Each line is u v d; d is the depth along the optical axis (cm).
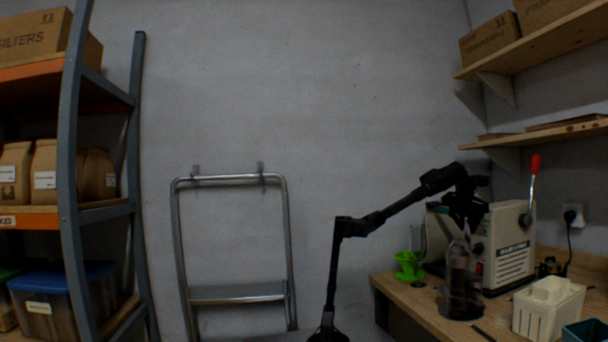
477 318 64.0
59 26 57.2
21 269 59.6
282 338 89.2
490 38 96.3
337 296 110.3
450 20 130.6
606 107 69.9
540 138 79.8
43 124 87.4
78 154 78.1
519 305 52.6
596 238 74.5
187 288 90.5
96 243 90.9
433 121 124.0
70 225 51.1
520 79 107.1
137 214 91.4
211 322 99.0
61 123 51.7
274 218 106.9
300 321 106.5
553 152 93.9
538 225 101.4
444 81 126.8
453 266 67.6
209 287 97.9
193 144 101.8
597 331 36.0
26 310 49.3
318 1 115.6
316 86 113.2
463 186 71.9
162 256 96.8
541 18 71.4
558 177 91.9
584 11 54.8
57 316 51.6
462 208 74.1
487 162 129.9
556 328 44.8
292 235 108.0
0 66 47.3
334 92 114.7
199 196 101.3
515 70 104.6
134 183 91.8
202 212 101.2
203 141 102.7
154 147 98.4
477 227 80.4
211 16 105.3
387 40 121.5
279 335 91.3
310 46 113.6
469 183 71.9
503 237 75.2
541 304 47.7
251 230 104.8
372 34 120.1
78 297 50.2
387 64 120.7
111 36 95.6
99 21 94.4
